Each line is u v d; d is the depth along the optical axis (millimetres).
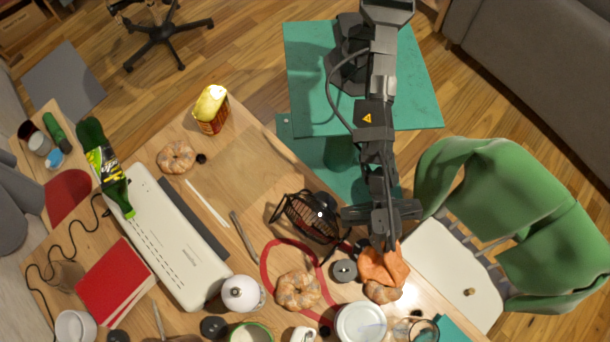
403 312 715
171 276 668
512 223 801
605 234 1532
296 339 640
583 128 1417
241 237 768
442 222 1084
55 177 1103
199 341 654
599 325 1354
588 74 1225
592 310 1383
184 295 655
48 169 1121
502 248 1508
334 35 1067
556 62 1330
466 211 926
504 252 896
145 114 1724
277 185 815
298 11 2007
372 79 594
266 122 1717
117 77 1815
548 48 1318
